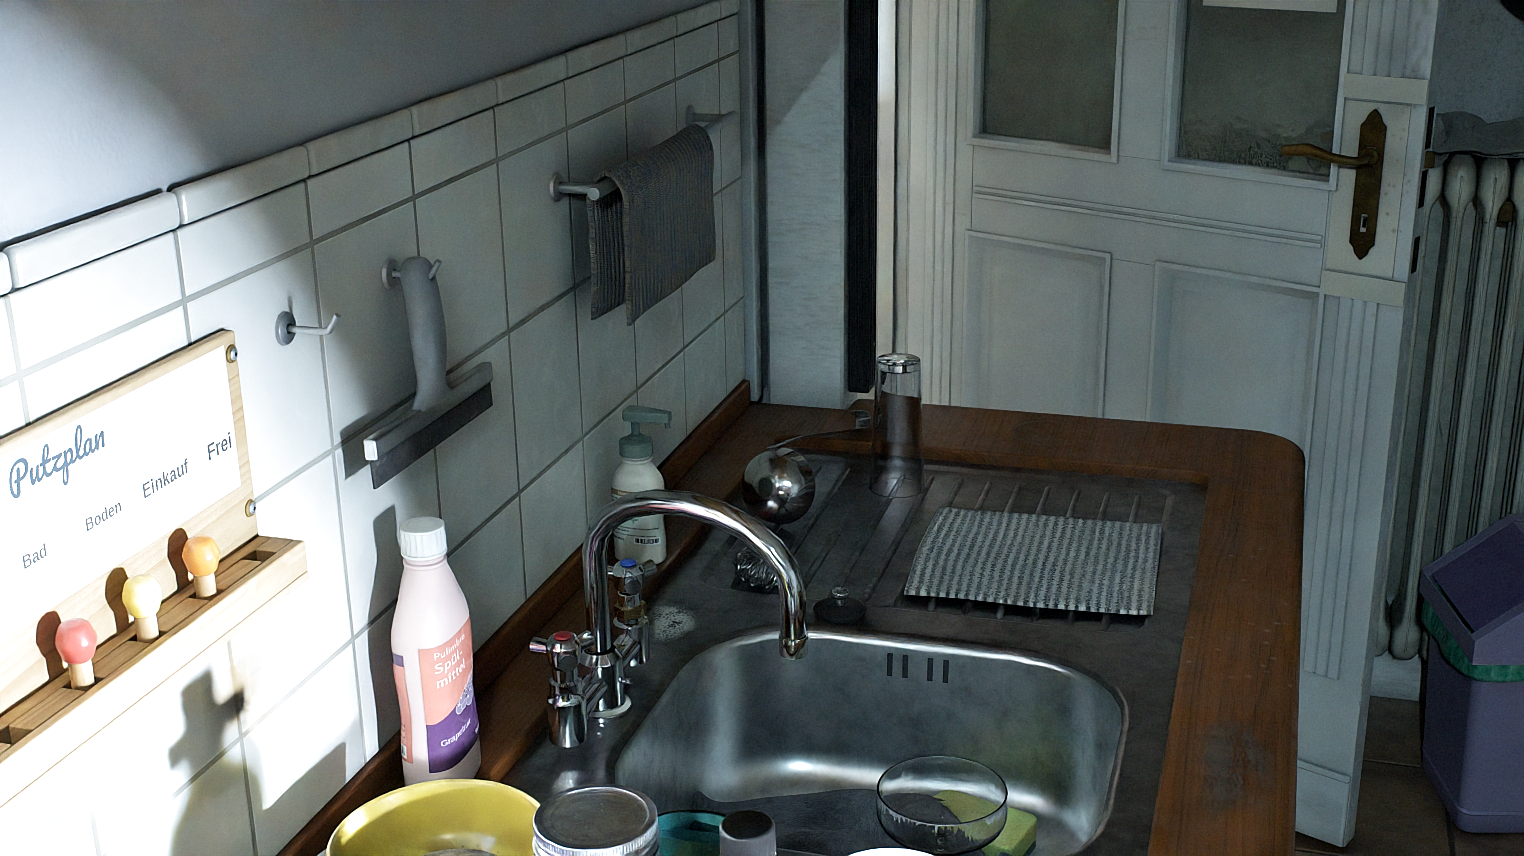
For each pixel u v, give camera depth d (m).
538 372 1.620
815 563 1.839
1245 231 2.727
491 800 1.247
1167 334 2.873
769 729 1.719
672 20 1.878
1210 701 1.514
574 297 1.688
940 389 3.184
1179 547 1.860
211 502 1.116
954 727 1.678
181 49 1.078
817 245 2.200
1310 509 2.784
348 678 1.325
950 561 1.830
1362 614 2.776
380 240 1.316
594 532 1.479
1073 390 3.012
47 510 0.966
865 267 2.215
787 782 1.722
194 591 1.091
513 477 1.586
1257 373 2.783
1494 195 2.903
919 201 3.104
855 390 2.273
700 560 1.845
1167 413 2.916
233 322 1.140
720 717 1.686
